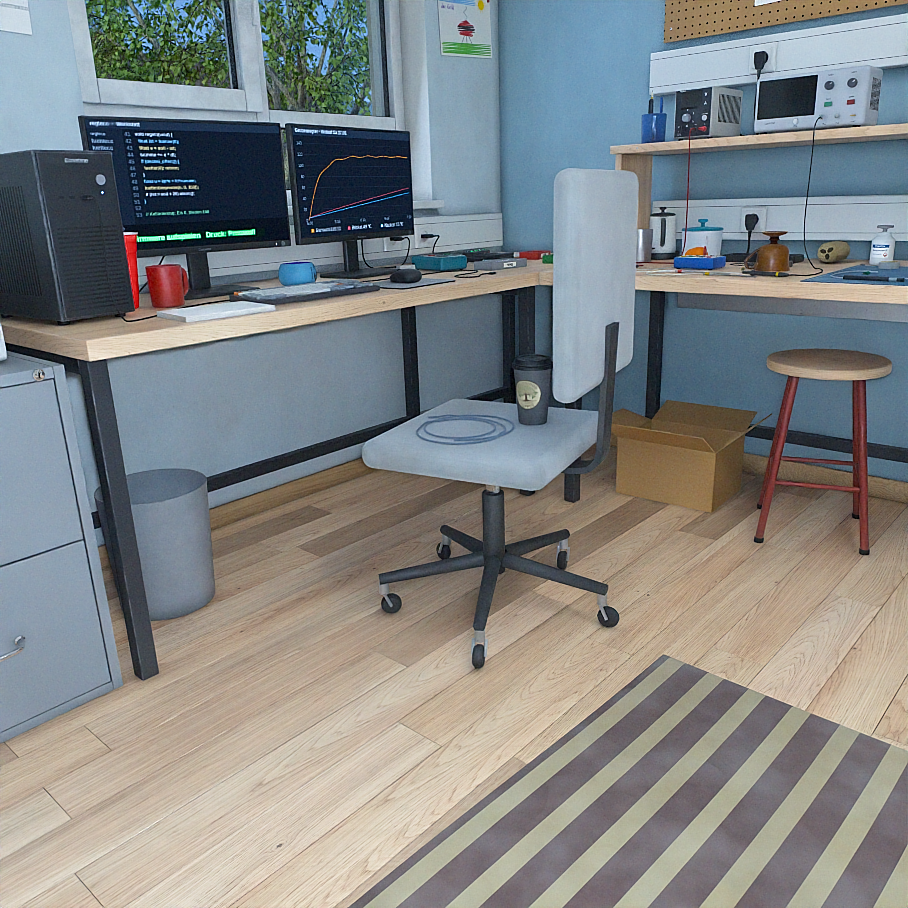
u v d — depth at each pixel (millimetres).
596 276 1579
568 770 1430
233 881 1226
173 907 1184
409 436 1830
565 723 1565
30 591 1554
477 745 1511
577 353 1538
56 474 1551
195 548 2009
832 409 2659
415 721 1588
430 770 1449
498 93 3211
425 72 2912
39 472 1526
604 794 1370
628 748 1481
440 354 3235
